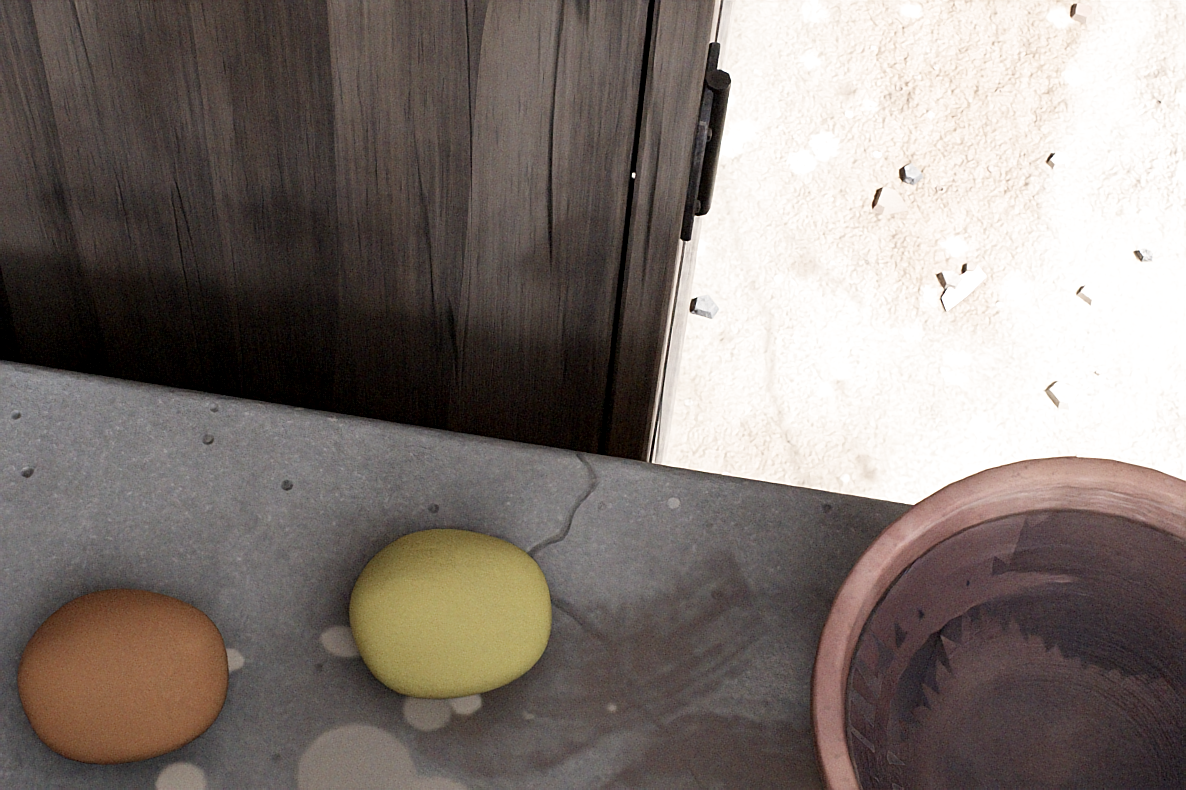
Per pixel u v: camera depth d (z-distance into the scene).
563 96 0.760
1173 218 1.641
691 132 0.768
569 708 0.760
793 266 1.604
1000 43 1.716
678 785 0.748
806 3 1.727
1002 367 1.569
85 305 0.922
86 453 0.801
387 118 0.786
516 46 0.742
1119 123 1.682
